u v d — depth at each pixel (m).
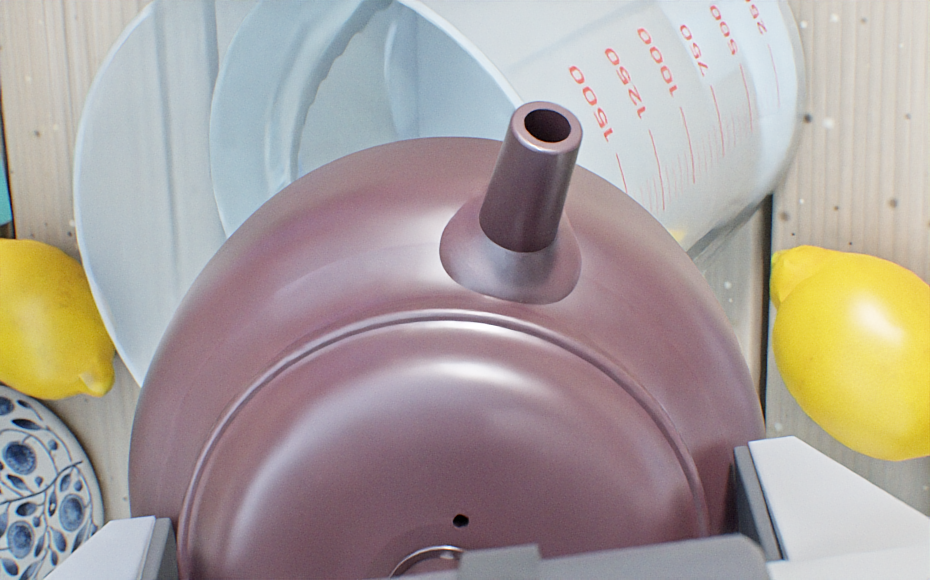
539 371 0.229
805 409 0.570
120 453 0.758
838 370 0.553
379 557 0.230
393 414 0.226
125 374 0.743
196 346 0.249
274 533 0.230
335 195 0.253
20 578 0.724
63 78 0.710
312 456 0.228
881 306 0.553
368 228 0.246
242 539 0.231
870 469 0.613
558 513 0.229
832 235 0.593
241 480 0.230
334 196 0.253
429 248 0.244
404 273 0.242
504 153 0.233
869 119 0.575
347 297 0.242
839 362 0.553
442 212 0.246
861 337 0.551
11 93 0.724
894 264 0.571
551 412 0.227
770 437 0.626
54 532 0.738
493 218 0.239
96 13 0.693
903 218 0.581
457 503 0.228
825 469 0.239
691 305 0.251
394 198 0.248
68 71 0.708
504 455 0.227
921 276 0.584
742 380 0.254
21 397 0.759
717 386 0.250
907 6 0.559
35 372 0.700
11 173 0.737
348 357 0.230
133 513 0.259
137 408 0.258
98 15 0.693
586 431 0.228
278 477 0.229
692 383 0.248
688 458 0.236
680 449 0.236
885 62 0.567
